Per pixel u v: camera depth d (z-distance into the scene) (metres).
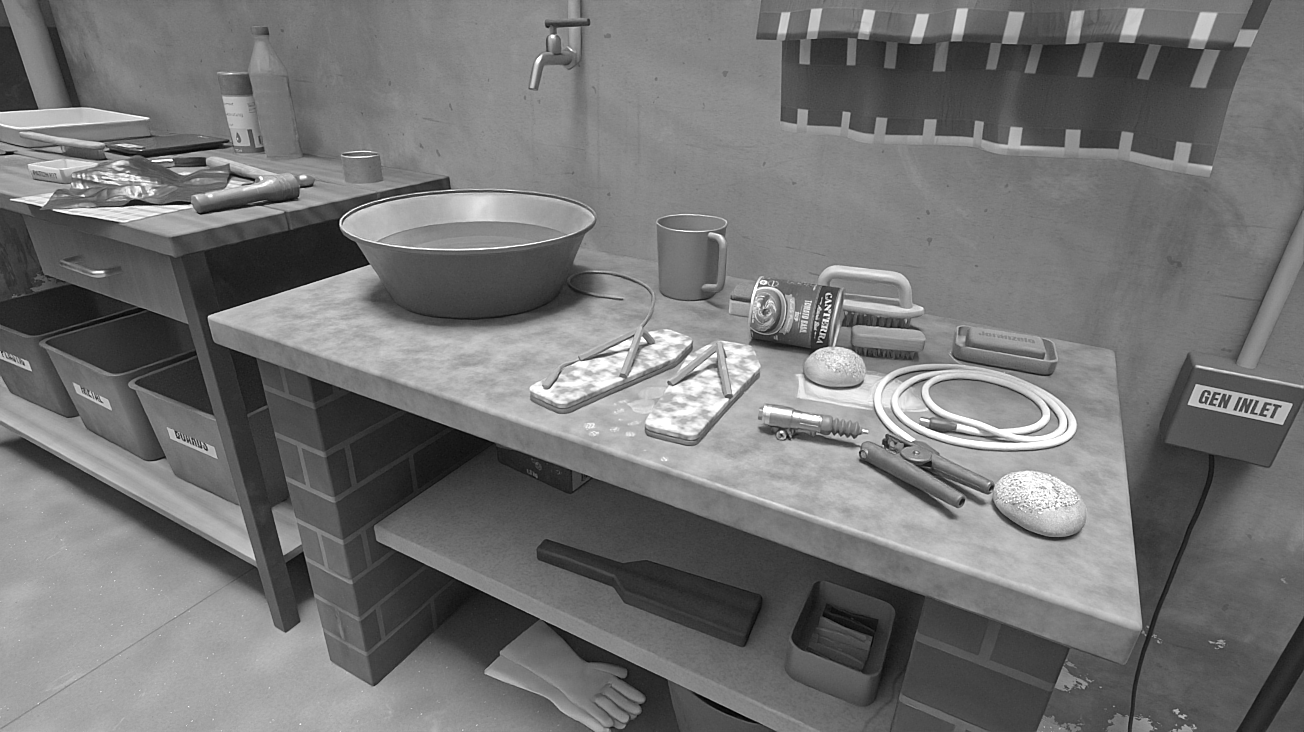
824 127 0.814
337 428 1.087
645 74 1.186
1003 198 0.996
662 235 1.094
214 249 1.144
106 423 1.681
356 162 1.362
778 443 0.745
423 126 1.466
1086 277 0.983
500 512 1.243
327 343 0.941
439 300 1.001
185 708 1.253
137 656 1.351
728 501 0.673
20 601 1.467
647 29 1.155
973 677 0.660
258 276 1.221
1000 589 0.570
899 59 0.747
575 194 1.346
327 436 1.073
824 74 0.790
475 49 1.332
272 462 1.480
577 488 1.307
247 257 1.196
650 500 1.287
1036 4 0.639
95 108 2.045
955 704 0.682
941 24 0.673
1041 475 0.639
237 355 1.705
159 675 1.313
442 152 1.468
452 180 1.483
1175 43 0.600
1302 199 0.842
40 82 1.987
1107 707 1.210
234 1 1.599
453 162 1.463
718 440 0.747
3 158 1.509
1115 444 0.762
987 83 0.717
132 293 1.213
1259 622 1.042
